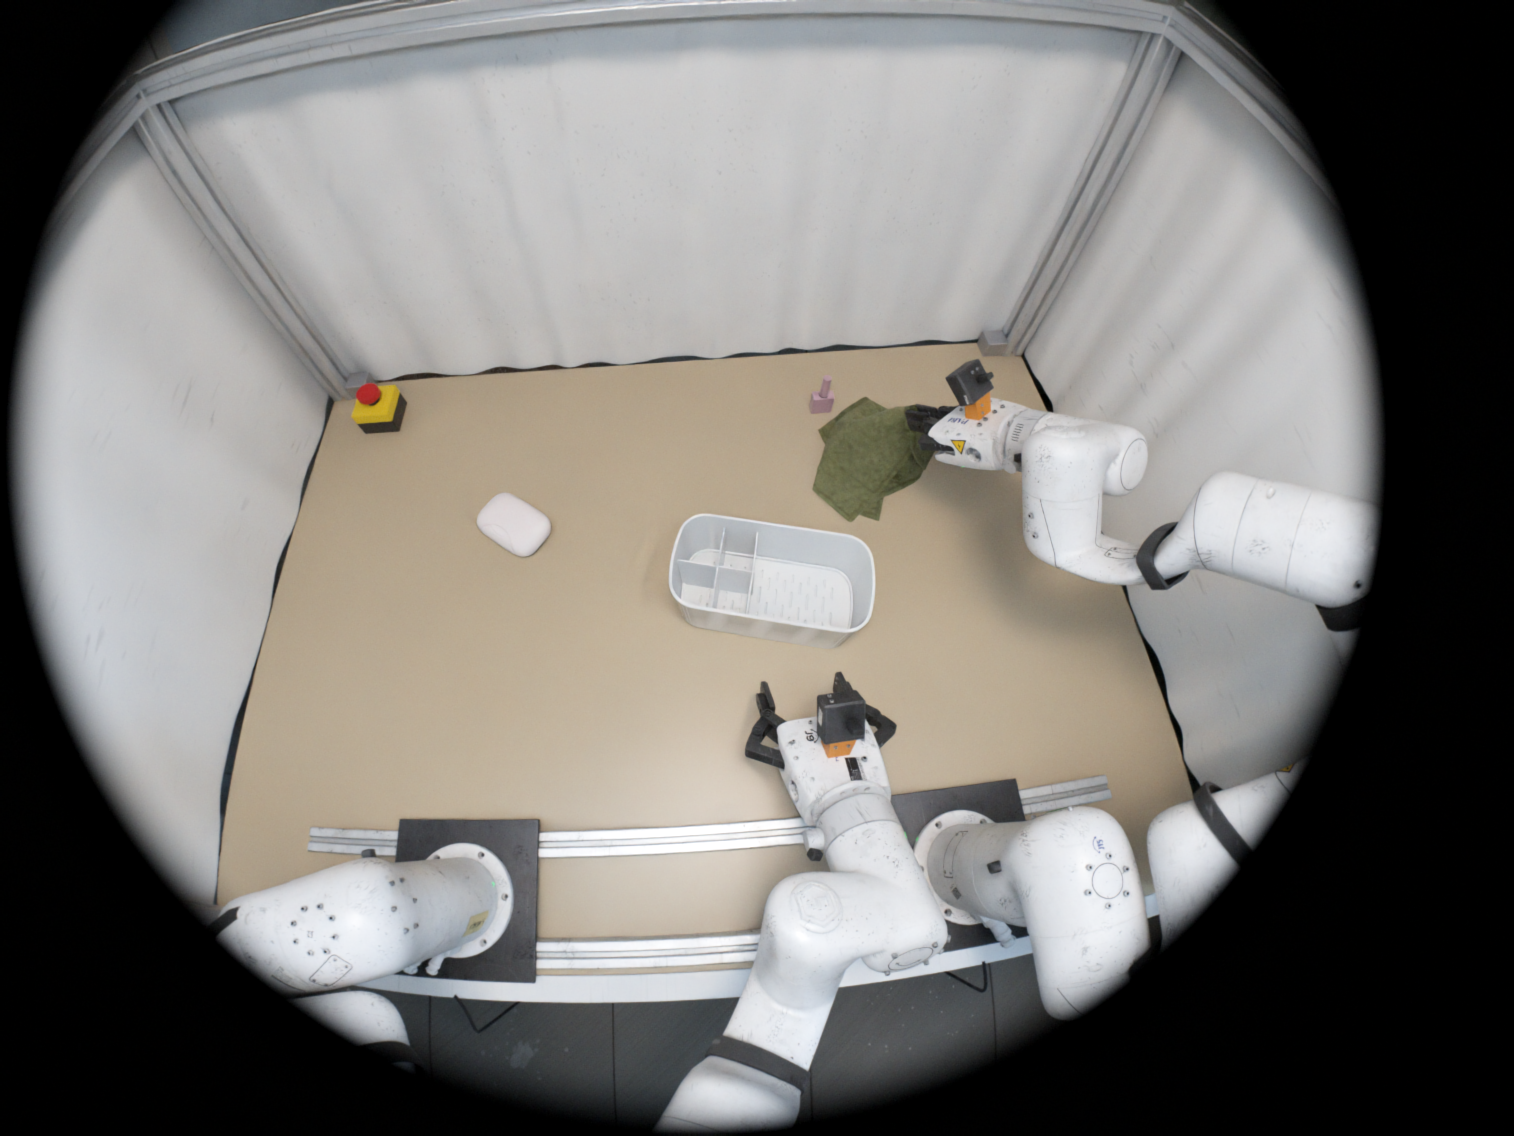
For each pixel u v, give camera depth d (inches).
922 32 26.35
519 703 31.42
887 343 44.50
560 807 28.56
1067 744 29.13
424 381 44.19
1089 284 35.51
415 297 37.89
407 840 26.48
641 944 24.27
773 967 16.50
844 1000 48.31
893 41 26.68
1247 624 24.85
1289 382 21.99
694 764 29.56
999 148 31.71
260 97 26.39
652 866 27.03
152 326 27.02
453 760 29.83
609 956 24.16
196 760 27.37
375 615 34.28
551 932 25.46
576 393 43.07
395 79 26.62
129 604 24.37
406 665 32.63
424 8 22.55
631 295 39.09
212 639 29.55
